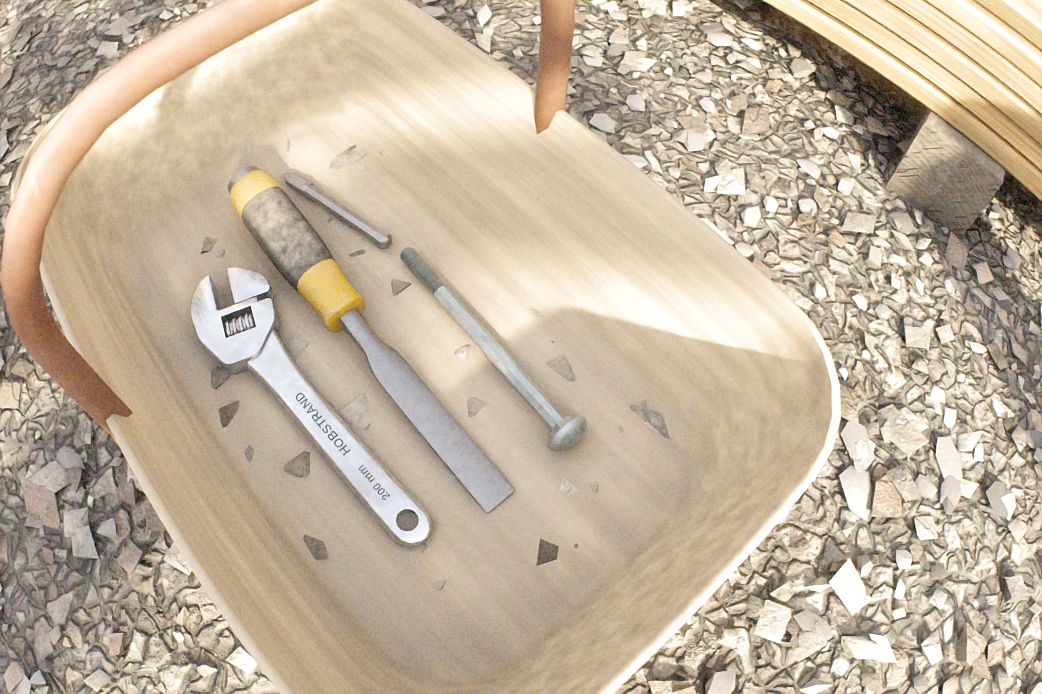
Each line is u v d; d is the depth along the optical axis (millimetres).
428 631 331
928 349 430
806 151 511
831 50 579
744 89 542
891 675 333
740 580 359
